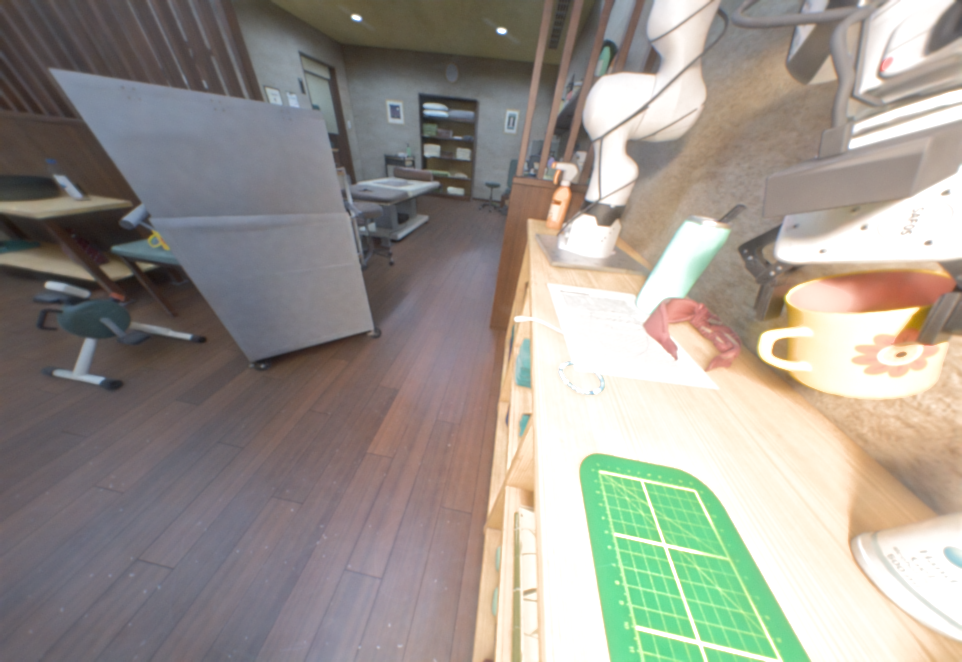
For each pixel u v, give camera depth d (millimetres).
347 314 1375
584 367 352
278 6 3645
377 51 4860
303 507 839
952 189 158
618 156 588
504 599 410
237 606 654
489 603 649
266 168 884
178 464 905
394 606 681
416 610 679
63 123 1352
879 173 147
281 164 900
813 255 217
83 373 1117
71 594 643
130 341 1157
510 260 1440
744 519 214
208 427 1023
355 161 5901
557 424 273
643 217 872
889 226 181
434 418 1160
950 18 136
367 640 631
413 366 1415
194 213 847
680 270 435
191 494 837
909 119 167
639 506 213
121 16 1060
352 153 5750
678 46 462
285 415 1099
